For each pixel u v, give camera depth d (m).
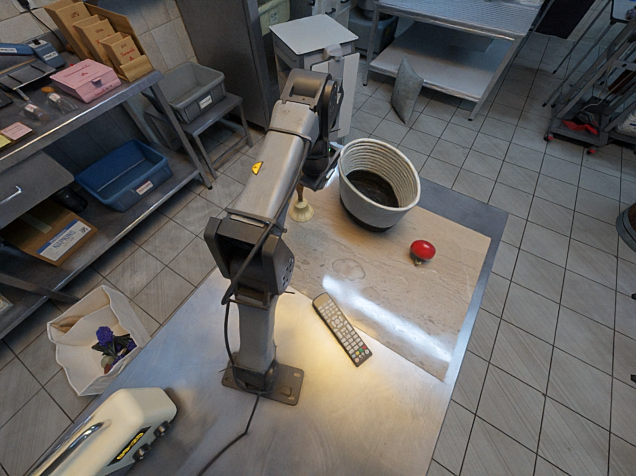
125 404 0.428
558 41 3.293
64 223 1.400
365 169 0.820
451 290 0.675
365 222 0.725
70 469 0.383
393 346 0.606
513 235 1.807
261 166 0.288
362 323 0.634
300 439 0.521
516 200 1.968
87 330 1.403
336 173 0.899
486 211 0.809
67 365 1.275
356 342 0.599
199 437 0.524
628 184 2.035
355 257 0.729
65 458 0.366
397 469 0.495
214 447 0.516
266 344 0.407
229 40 1.744
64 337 1.315
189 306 0.665
